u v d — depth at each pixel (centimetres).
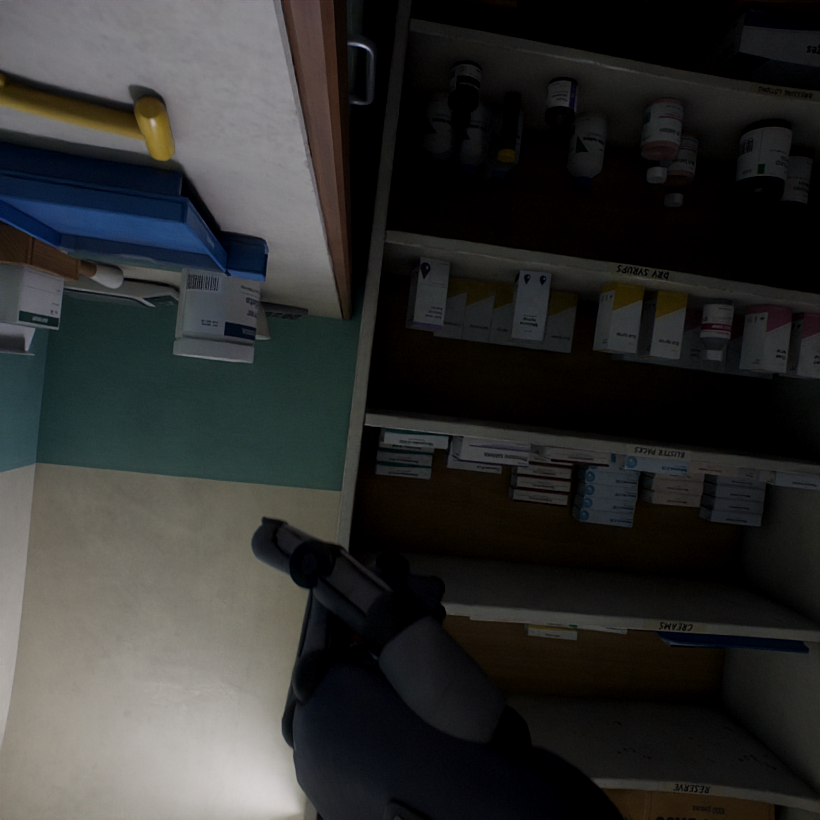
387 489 119.1
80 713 115.6
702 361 116.9
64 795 115.9
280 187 39.0
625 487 115.8
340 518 91.2
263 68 23.8
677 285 96.6
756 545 122.4
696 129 109.2
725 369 117.6
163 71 25.0
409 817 15.5
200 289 63.0
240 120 29.2
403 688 17.0
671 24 121.3
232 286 63.4
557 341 113.6
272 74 24.2
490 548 121.7
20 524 109.9
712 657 127.6
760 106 98.7
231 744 118.8
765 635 99.3
